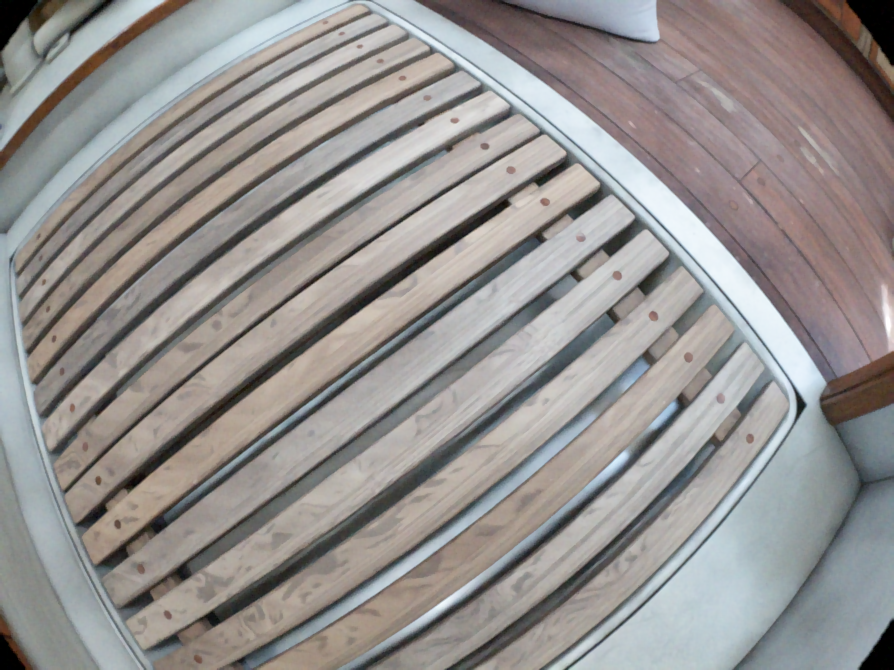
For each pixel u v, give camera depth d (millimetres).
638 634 269
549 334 343
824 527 279
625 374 442
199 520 304
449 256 366
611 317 373
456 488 311
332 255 369
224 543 398
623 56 453
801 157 410
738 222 377
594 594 283
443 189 388
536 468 417
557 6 445
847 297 351
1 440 281
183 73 468
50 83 340
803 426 310
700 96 434
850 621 158
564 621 277
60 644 191
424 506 307
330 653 273
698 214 379
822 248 369
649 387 328
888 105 477
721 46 477
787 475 298
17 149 342
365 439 429
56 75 345
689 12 506
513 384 332
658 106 425
